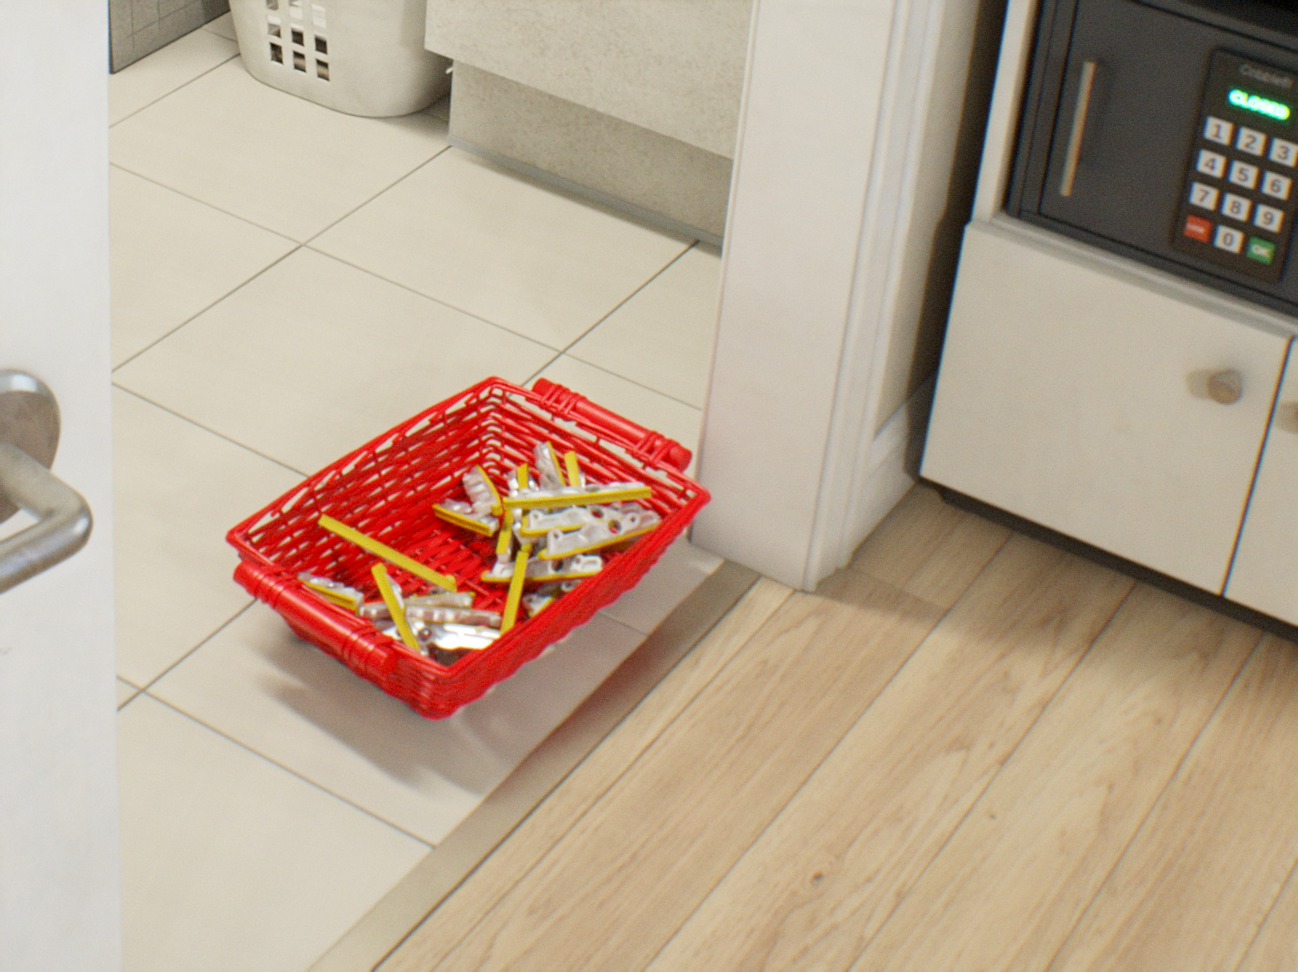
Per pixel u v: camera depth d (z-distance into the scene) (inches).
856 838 78.91
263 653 86.31
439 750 82.24
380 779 80.92
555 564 87.96
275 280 107.59
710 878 77.26
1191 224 82.83
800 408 87.20
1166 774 81.61
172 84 122.75
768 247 85.66
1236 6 80.76
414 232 111.41
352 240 110.64
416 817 79.40
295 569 87.55
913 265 89.19
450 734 82.95
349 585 89.18
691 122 106.53
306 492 87.80
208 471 95.49
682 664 86.41
